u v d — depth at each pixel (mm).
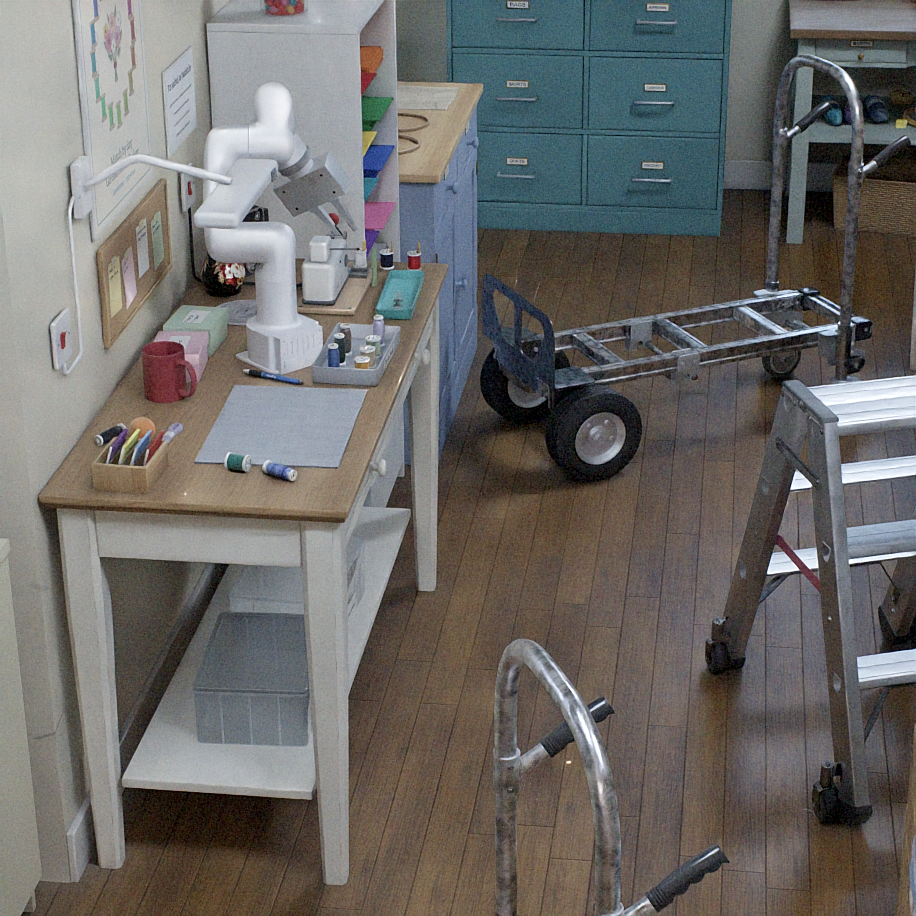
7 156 3442
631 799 4221
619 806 4198
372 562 4733
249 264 4678
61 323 3720
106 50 3926
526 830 4125
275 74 4693
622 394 6126
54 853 3955
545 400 5921
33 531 3671
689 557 5182
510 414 5888
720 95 7218
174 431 3890
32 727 3843
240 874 3999
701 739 4423
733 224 7549
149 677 4454
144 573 4395
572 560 5171
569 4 7155
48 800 3906
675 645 4785
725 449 5767
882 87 7720
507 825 3014
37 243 3613
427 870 4007
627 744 4407
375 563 4728
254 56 4683
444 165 5400
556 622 4887
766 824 4138
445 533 5311
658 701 4563
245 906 3908
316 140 4745
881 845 4071
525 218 7490
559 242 7380
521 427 5913
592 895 3932
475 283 6336
